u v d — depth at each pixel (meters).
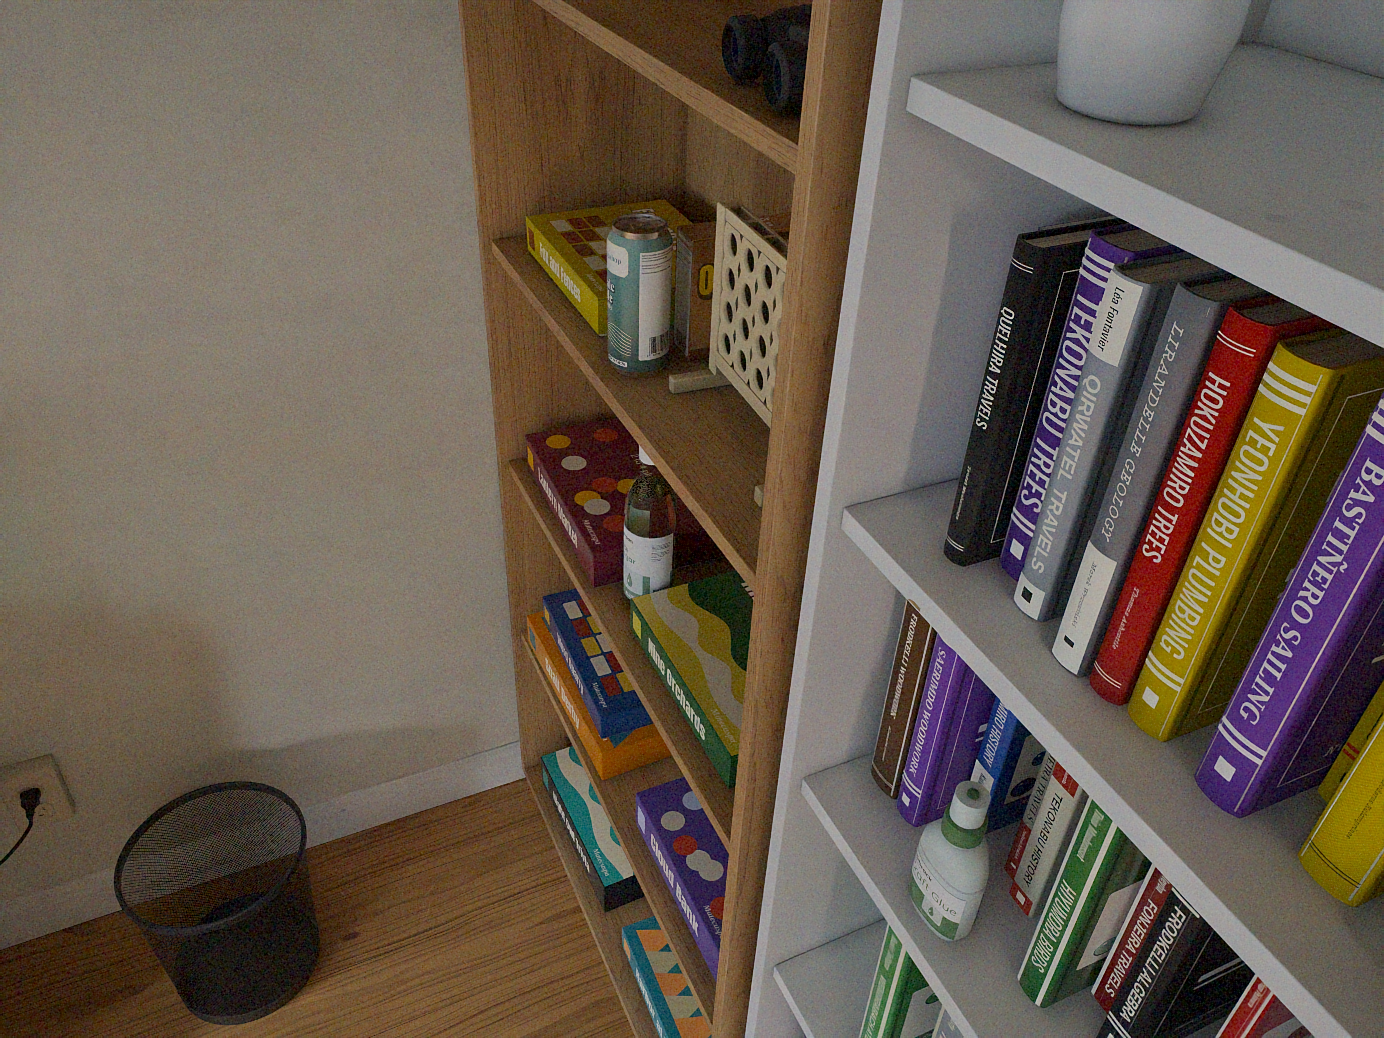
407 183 1.373
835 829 0.883
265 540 1.572
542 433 1.560
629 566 1.305
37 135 1.179
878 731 0.902
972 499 0.673
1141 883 0.709
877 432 0.725
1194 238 0.440
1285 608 0.491
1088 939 0.727
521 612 1.788
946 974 0.784
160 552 1.513
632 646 1.295
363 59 1.272
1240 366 0.483
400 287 1.445
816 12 0.591
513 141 1.342
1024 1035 0.750
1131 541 0.566
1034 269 0.580
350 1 1.233
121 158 1.224
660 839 1.403
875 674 0.884
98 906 1.810
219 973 1.746
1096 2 0.499
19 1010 1.693
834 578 0.792
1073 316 0.596
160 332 1.347
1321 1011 0.471
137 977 1.741
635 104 1.383
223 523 1.529
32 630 1.497
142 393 1.379
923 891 0.801
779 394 0.731
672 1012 1.589
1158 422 0.527
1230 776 0.542
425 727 1.922
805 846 0.989
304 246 1.362
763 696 0.898
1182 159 0.484
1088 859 0.675
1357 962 0.489
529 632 1.757
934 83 0.570
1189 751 0.584
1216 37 0.494
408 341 1.493
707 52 0.843
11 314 1.266
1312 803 0.560
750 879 1.054
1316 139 0.515
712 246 1.091
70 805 1.656
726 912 1.092
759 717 0.912
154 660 1.606
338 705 1.807
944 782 0.863
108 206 1.245
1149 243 0.573
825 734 0.901
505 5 1.251
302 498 1.560
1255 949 0.497
